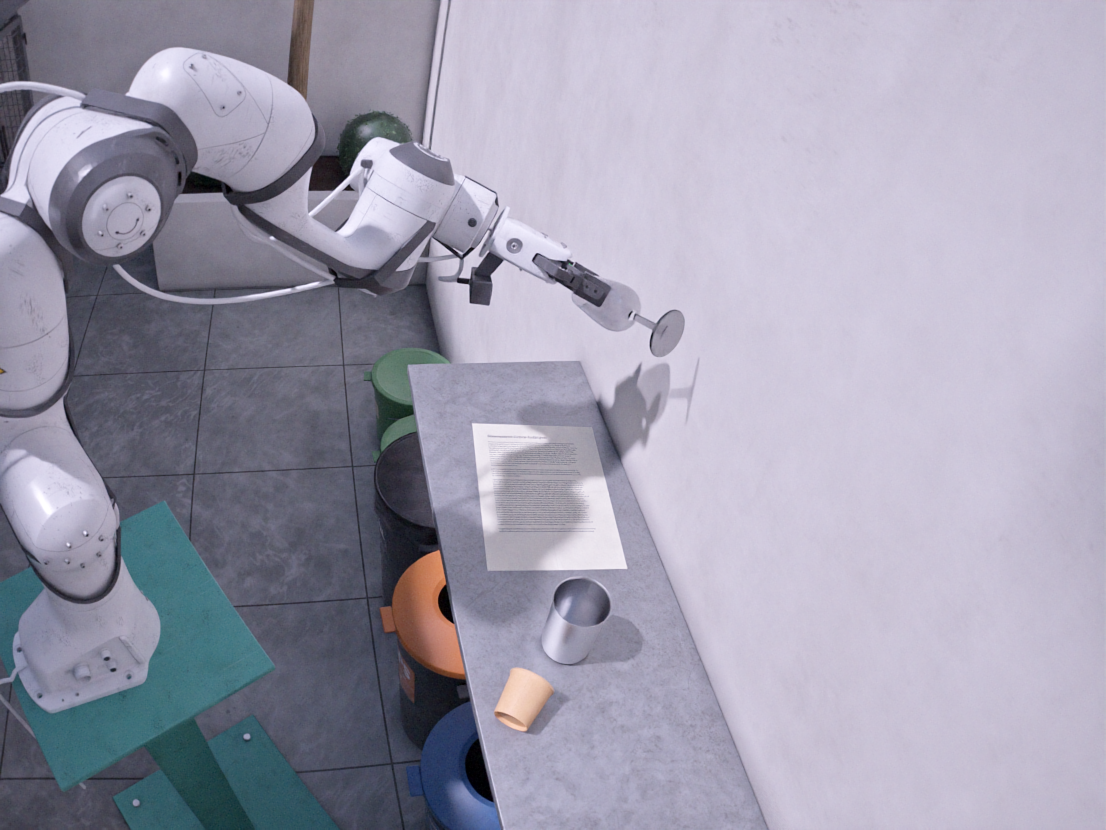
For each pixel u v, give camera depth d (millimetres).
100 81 2661
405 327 3055
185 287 2962
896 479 671
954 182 578
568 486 1232
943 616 611
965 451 588
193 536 2153
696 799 885
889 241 663
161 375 2595
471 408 1318
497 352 2096
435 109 2978
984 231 552
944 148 583
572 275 943
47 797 1478
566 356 1548
